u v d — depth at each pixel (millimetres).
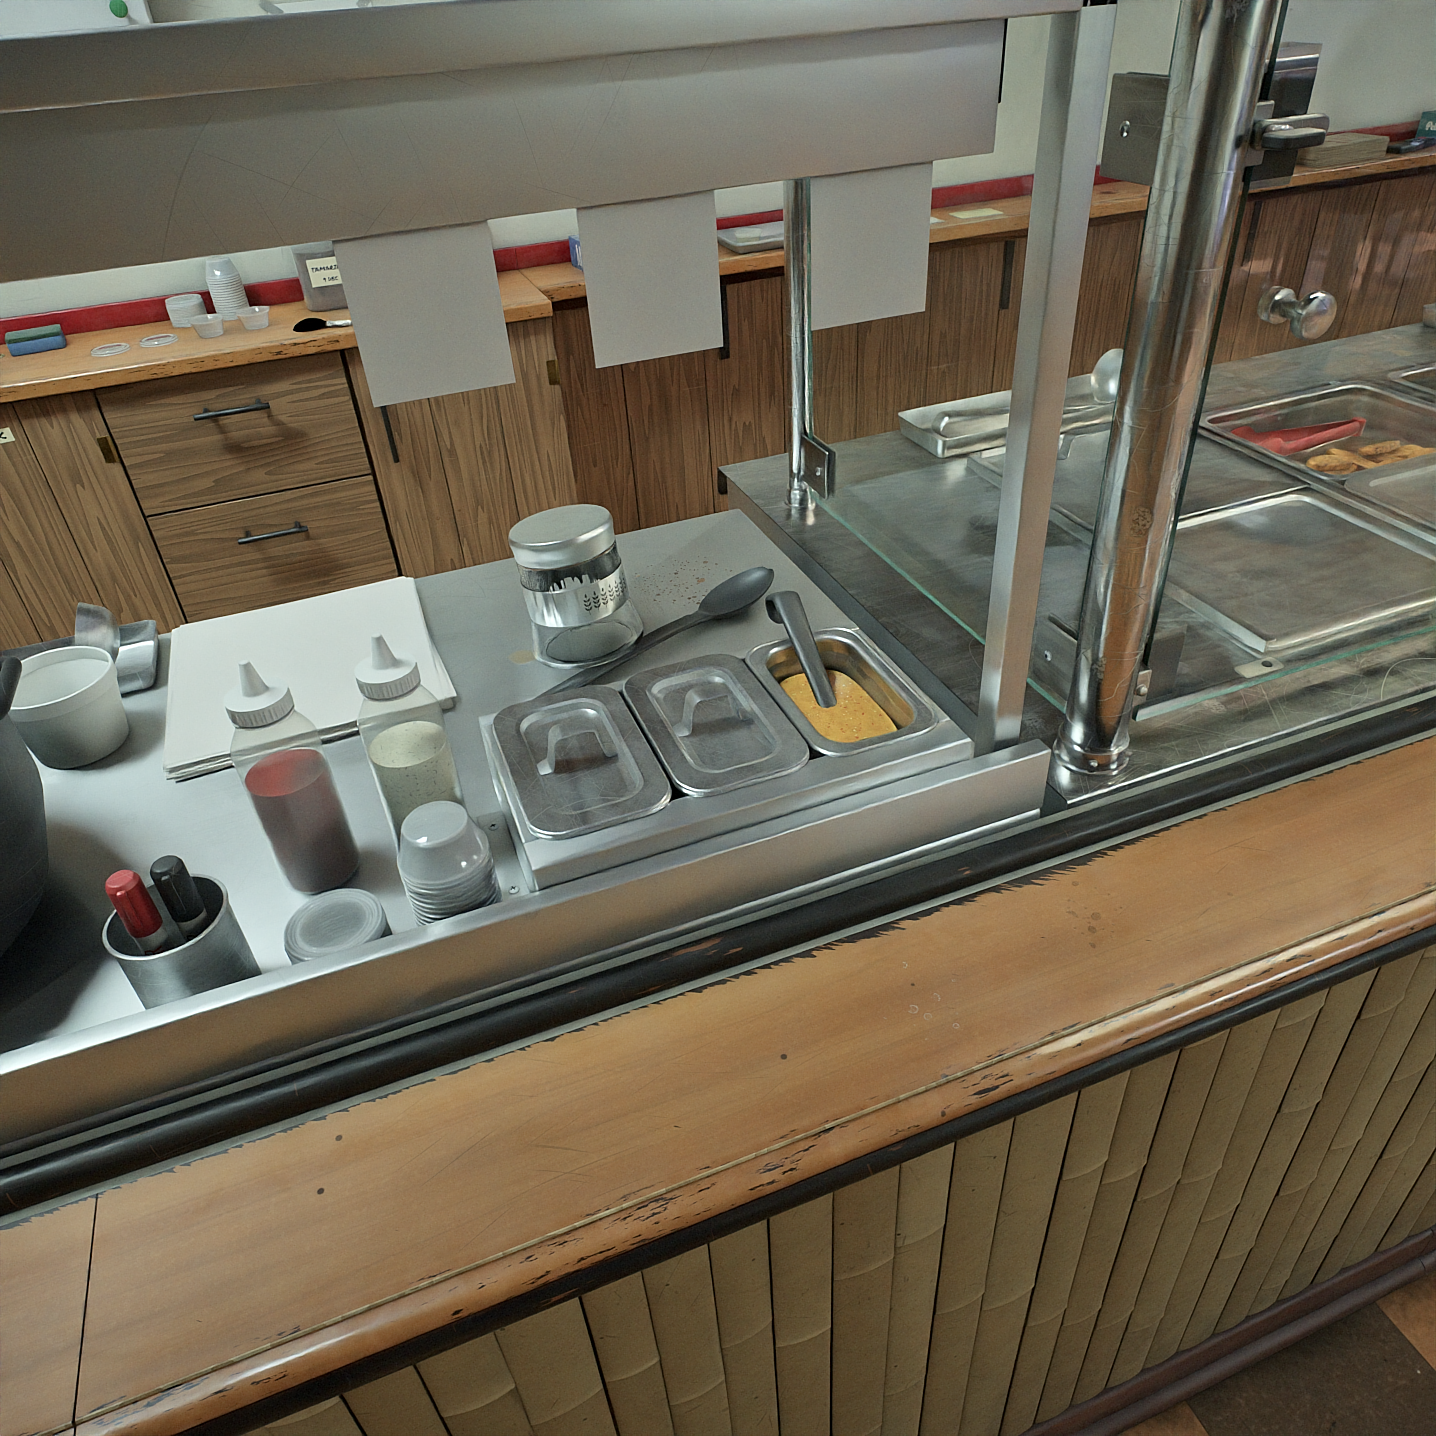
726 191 2443
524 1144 672
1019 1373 1110
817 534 1288
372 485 2198
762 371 2696
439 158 502
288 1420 663
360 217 504
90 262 475
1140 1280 1094
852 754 803
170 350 1978
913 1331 948
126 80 426
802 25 506
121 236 474
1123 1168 922
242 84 440
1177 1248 1078
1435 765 919
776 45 529
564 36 473
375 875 841
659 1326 777
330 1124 692
